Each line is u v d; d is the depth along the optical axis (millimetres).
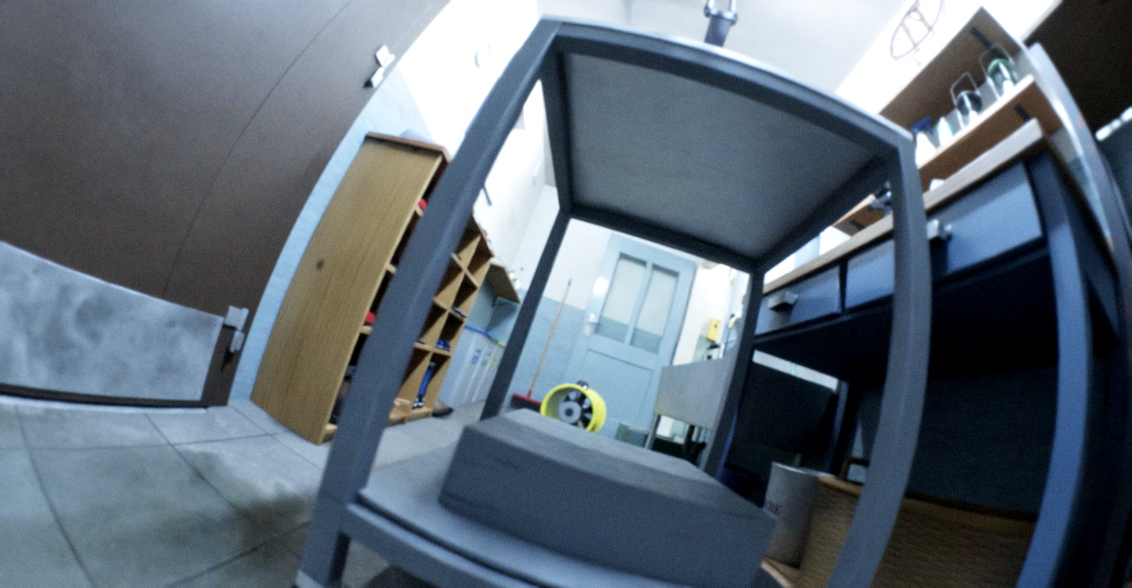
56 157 162
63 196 194
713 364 1249
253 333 784
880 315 497
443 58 1198
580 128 652
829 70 1391
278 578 301
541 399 3357
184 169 420
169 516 259
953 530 224
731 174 613
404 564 265
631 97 530
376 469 824
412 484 380
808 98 364
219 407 649
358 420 303
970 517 205
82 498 148
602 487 351
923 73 626
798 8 1166
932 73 602
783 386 1062
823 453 1017
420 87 1151
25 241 137
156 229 397
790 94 366
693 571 314
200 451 446
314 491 570
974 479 403
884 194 715
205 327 563
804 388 1057
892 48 959
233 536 319
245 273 653
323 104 705
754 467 1419
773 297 843
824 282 665
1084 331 100
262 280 732
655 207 831
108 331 322
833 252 643
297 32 527
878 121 349
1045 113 251
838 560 250
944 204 348
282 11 462
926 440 603
